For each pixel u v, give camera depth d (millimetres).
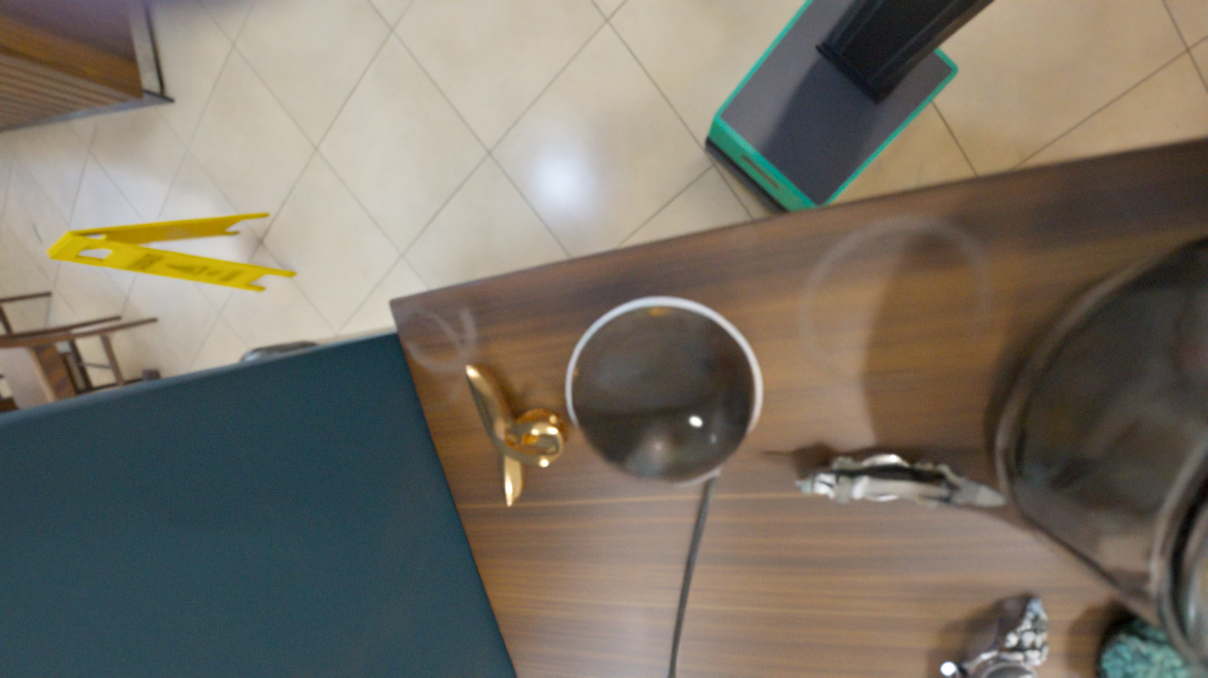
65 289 1853
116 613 76
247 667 98
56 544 69
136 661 77
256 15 1164
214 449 100
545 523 189
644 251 138
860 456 141
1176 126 743
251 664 100
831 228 122
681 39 933
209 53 1245
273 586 109
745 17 887
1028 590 142
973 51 801
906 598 156
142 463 84
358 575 139
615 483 172
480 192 1176
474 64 1064
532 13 990
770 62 718
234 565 100
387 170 1225
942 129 861
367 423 154
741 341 122
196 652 88
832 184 757
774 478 153
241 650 98
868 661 170
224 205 1428
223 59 1239
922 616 156
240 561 102
